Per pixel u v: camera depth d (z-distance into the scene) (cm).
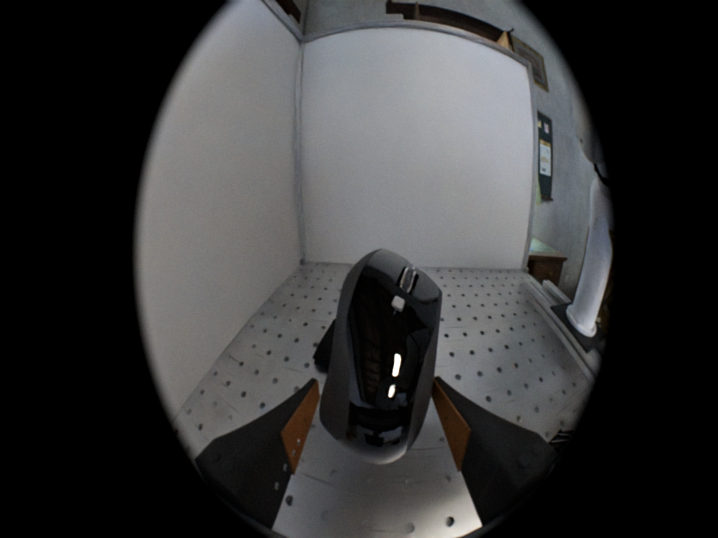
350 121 56.9
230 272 32.7
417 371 7.8
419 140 56.3
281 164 52.2
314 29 111.3
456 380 27.0
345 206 65.4
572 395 13.5
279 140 49.0
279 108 45.8
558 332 27.5
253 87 31.8
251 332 35.4
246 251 38.6
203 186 23.0
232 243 33.3
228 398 19.9
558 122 98.7
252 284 41.0
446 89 49.7
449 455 16.4
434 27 41.1
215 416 15.9
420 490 13.2
